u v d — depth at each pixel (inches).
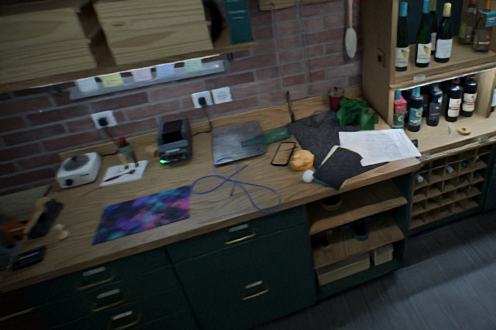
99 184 58.06
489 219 86.82
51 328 49.87
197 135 68.82
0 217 64.28
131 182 57.94
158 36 50.16
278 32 65.60
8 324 54.57
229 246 53.74
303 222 56.30
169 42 51.02
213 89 66.74
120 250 46.25
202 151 64.09
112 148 65.19
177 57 51.94
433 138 71.15
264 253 56.74
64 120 60.73
